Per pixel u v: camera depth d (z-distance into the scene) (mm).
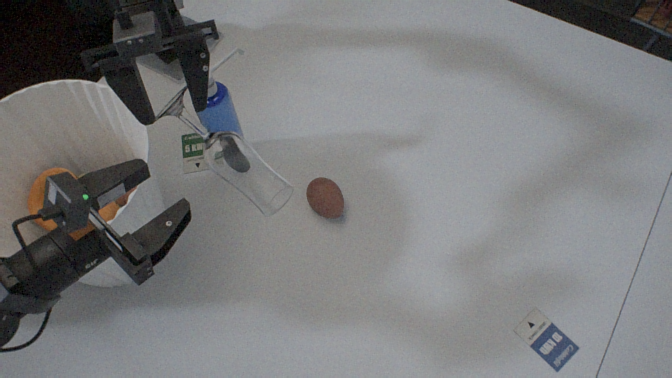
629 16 2221
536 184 999
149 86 1136
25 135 854
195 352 885
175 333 900
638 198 979
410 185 1008
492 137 1049
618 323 871
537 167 1015
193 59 637
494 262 935
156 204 858
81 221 537
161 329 904
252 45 1176
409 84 1113
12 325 549
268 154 1050
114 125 867
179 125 1088
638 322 785
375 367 864
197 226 986
